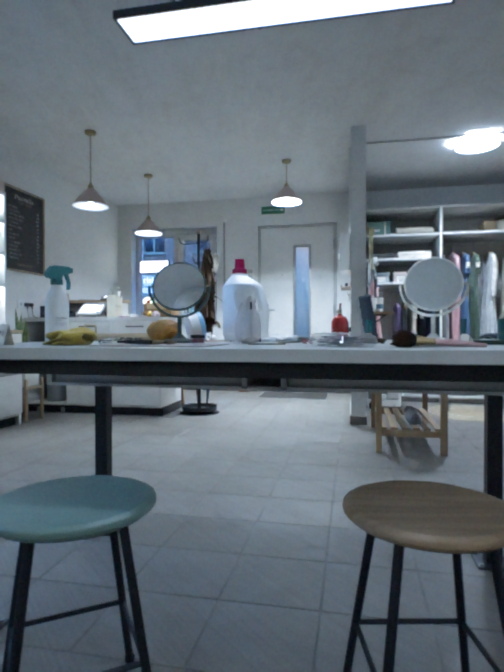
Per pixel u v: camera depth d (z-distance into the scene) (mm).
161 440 3514
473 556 1697
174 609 1391
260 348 1040
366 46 2920
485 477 1663
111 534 1105
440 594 1466
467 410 4754
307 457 3038
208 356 1061
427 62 3097
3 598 1450
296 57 3037
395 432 3127
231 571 1608
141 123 4003
